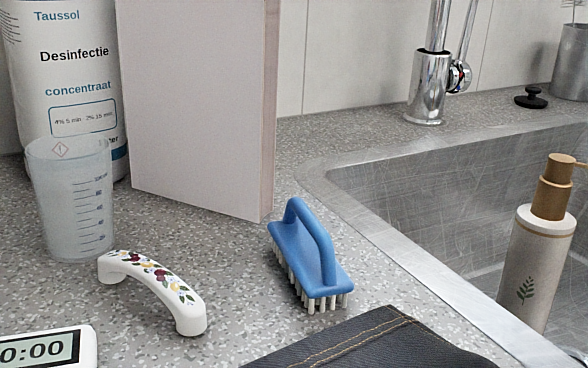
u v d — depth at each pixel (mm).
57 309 341
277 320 341
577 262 755
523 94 834
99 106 464
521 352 322
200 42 410
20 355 282
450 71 683
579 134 729
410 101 687
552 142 709
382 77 739
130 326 330
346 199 490
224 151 436
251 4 382
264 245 418
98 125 469
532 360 317
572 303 671
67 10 422
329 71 695
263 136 422
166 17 415
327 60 688
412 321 331
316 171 542
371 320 330
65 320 333
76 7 425
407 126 679
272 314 346
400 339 313
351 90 723
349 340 312
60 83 439
